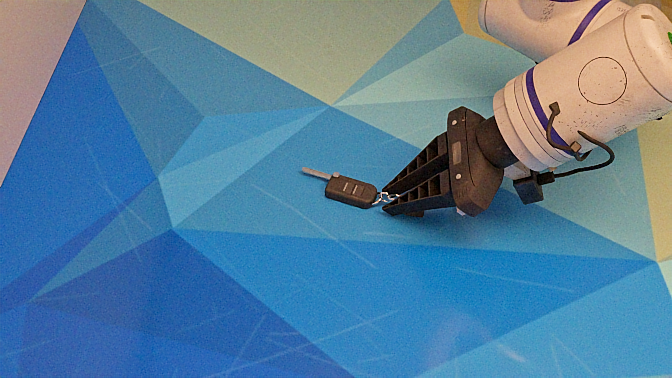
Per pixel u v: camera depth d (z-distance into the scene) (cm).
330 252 86.2
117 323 79.6
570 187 93.4
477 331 80.4
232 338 79.0
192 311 80.8
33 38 96.2
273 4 114.1
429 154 86.3
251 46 108.0
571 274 85.4
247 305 81.5
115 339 78.5
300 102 101.2
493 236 88.3
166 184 91.6
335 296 82.6
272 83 103.3
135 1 113.5
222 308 81.2
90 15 111.1
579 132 71.1
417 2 115.6
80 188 90.8
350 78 104.4
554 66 71.8
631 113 68.7
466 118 82.5
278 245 86.5
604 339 80.3
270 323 80.2
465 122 82.2
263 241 86.8
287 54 107.1
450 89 103.7
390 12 113.8
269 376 76.5
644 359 79.0
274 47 108.0
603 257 87.0
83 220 87.9
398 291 83.2
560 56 72.1
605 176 94.7
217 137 96.7
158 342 78.4
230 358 77.6
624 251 87.6
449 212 90.3
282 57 106.7
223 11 112.7
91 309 80.6
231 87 102.6
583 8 80.5
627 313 82.4
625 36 67.0
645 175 95.0
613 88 67.7
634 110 68.3
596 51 68.6
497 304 82.6
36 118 97.8
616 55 67.1
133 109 99.4
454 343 79.5
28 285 82.2
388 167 94.5
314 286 83.3
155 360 77.1
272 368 77.0
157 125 97.7
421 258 86.1
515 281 84.5
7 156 91.6
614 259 86.8
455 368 77.7
